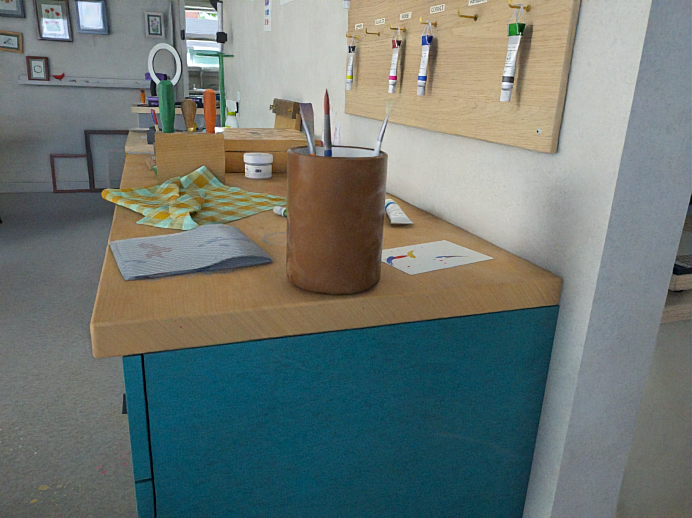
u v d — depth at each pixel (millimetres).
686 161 625
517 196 763
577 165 652
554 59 658
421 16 962
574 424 700
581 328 663
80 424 1740
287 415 607
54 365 2081
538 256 729
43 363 2091
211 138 1108
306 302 574
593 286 641
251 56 2564
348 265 582
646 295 672
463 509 752
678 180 630
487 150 823
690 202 1234
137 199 979
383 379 636
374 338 614
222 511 617
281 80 2033
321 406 618
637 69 564
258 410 592
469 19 823
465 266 711
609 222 614
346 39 1359
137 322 517
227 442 591
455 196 919
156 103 3616
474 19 807
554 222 696
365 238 581
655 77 573
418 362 646
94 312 528
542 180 712
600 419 715
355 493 676
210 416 574
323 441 635
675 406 878
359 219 570
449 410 687
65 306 2606
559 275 694
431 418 681
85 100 4914
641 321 683
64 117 4899
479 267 710
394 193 1150
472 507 757
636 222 628
